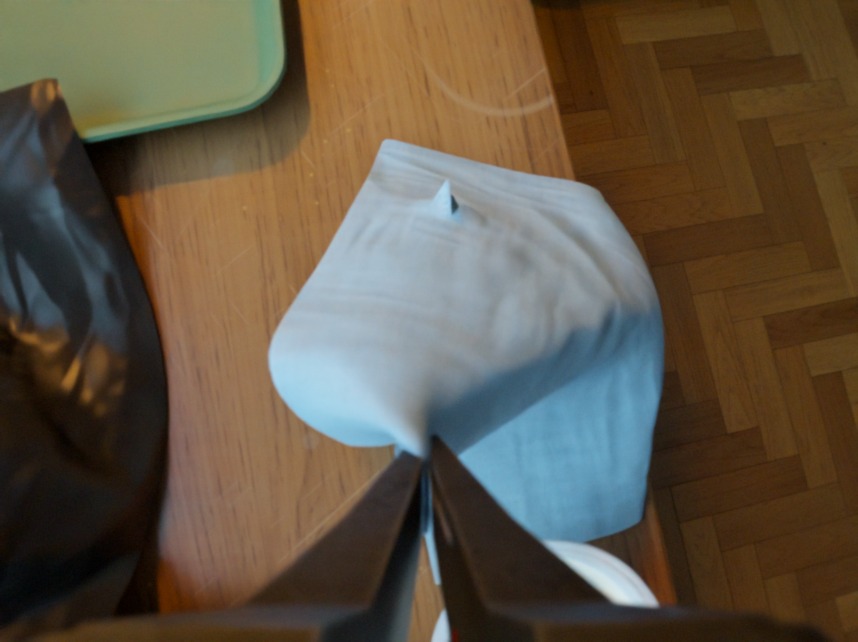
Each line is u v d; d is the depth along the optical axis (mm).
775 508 1029
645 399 216
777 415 1058
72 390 202
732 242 1107
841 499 1042
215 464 210
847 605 1011
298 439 214
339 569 74
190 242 223
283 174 230
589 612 54
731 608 995
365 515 88
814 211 1133
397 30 245
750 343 1077
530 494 216
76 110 224
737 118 1152
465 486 97
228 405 214
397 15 246
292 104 235
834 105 1177
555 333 156
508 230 195
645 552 217
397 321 136
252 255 224
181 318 218
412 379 120
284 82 237
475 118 241
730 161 1135
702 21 1184
